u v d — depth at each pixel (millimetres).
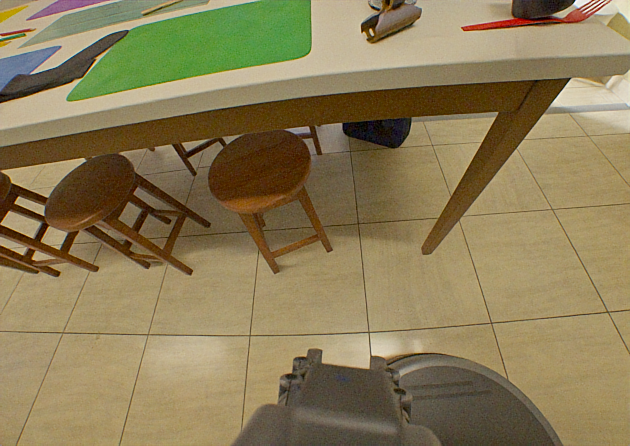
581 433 617
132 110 300
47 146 394
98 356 867
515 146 426
